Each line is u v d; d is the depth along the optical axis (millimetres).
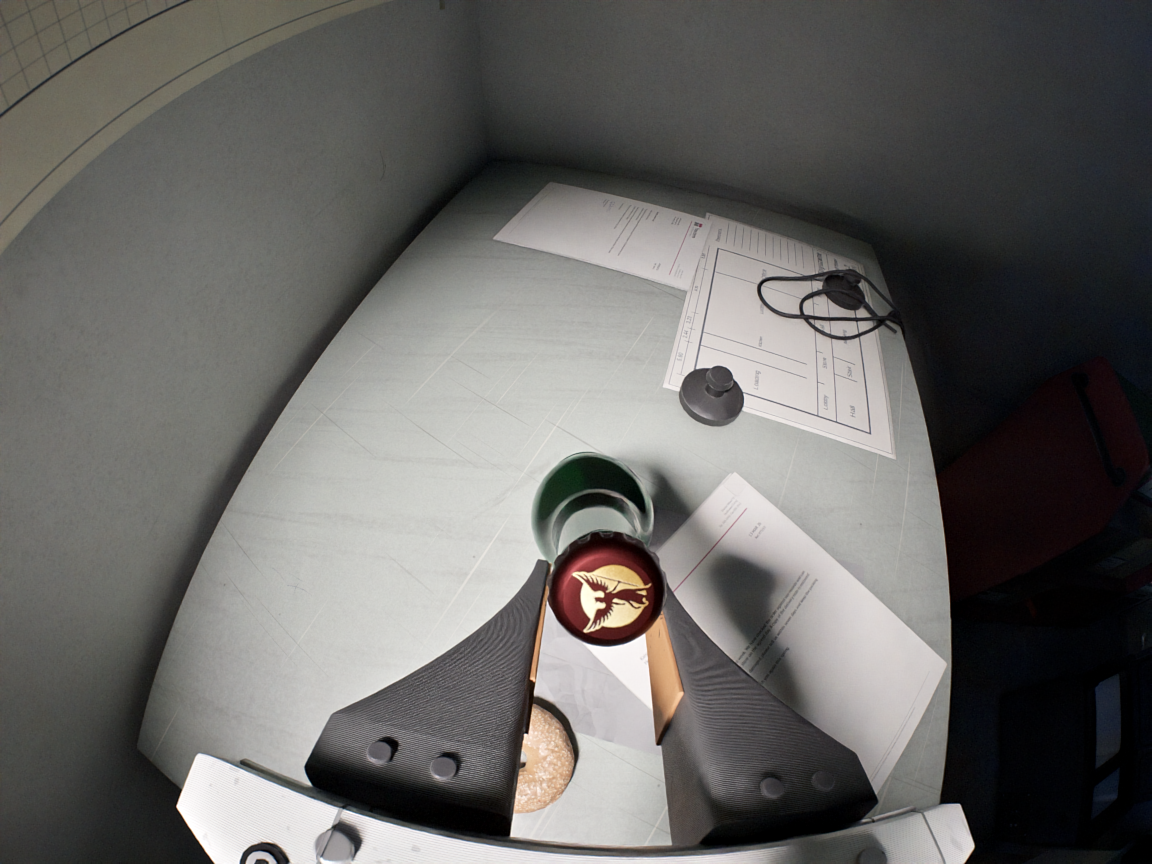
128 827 177
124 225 200
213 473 369
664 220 676
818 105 568
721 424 462
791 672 320
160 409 288
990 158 505
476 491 409
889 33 420
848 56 480
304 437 425
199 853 272
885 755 277
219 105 238
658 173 762
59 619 173
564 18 544
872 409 499
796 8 444
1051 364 771
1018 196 529
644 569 104
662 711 92
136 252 221
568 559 105
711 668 92
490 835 54
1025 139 440
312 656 312
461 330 518
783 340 549
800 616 346
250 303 372
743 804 57
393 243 601
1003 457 905
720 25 505
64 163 120
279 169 344
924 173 589
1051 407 746
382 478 408
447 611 348
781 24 475
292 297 432
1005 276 669
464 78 605
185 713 257
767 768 64
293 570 350
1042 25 257
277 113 307
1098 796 510
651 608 104
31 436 153
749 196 751
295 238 406
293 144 347
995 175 524
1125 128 281
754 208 741
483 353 500
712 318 558
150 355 265
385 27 382
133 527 267
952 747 947
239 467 407
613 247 621
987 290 714
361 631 330
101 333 208
